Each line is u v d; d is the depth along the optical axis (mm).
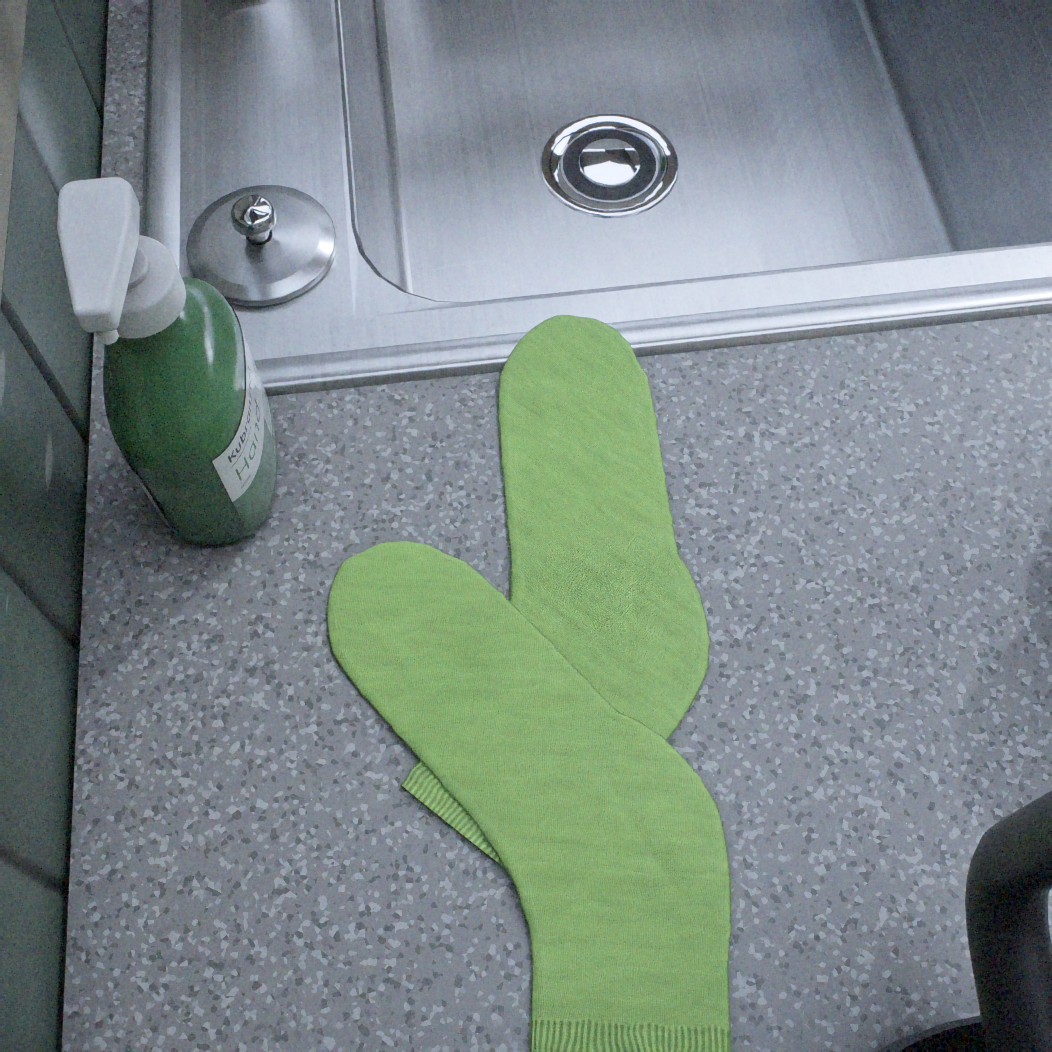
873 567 491
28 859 413
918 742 458
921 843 441
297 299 551
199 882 437
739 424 522
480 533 499
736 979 421
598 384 528
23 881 405
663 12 879
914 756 455
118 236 359
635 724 457
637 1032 410
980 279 552
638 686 466
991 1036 359
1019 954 356
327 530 501
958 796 448
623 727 457
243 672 473
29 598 443
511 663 469
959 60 750
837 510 503
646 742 454
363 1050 412
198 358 421
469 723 458
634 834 441
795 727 461
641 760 451
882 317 542
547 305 548
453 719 459
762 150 818
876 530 498
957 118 758
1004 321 545
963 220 761
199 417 425
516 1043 412
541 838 438
